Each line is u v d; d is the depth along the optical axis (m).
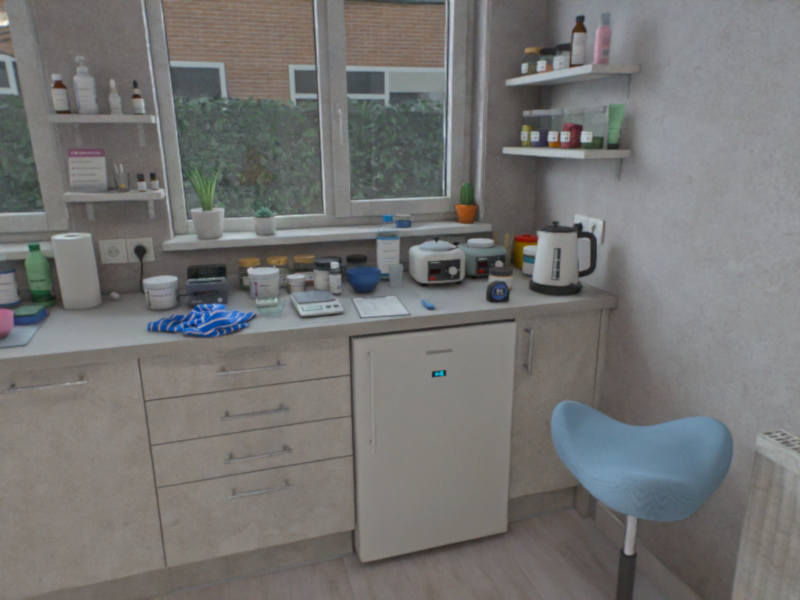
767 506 1.413
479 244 2.258
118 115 1.859
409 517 2.013
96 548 1.768
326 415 1.865
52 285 1.955
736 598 1.536
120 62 1.936
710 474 1.357
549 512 2.322
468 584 1.972
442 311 1.866
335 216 2.362
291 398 1.816
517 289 2.113
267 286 2.006
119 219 2.059
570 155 1.920
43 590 1.756
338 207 2.347
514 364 1.971
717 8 1.544
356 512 2.023
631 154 1.896
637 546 2.030
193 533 1.844
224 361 1.725
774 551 1.409
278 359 1.770
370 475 1.924
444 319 1.849
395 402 1.878
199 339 1.647
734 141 1.525
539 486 2.191
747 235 1.511
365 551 1.998
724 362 1.616
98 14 1.886
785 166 1.399
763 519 1.428
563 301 1.961
